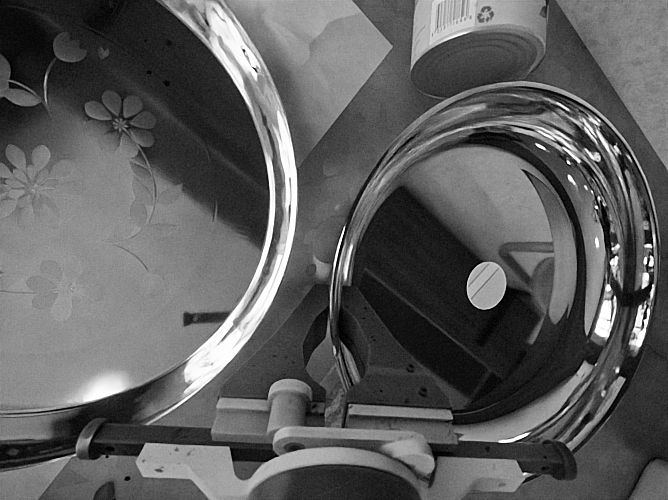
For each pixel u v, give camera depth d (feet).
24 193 0.512
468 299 0.780
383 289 0.708
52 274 0.533
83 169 0.533
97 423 0.343
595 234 0.853
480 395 0.820
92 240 0.546
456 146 0.725
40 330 0.535
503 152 0.769
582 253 0.874
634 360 0.785
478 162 0.753
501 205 0.785
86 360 0.560
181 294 0.596
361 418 0.361
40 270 0.528
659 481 1.035
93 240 0.547
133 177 0.556
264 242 0.633
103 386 0.571
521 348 0.847
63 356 0.549
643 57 0.803
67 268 0.539
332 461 0.264
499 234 0.791
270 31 0.604
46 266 0.530
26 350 0.532
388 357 0.437
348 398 0.374
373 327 0.490
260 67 0.523
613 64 0.856
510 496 0.912
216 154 0.593
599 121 0.675
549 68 0.815
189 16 0.546
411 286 0.729
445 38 0.517
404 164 0.681
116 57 0.533
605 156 0.736
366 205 0.656
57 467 0.563
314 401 0.369
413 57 0.599
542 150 0.779
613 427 1.023
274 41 0.608
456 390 0.795
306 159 0.649
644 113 0.910
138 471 0.607
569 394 0.837
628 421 1.043
